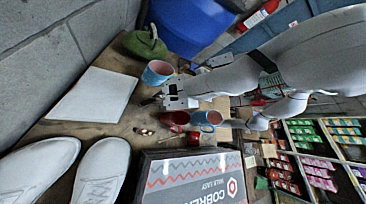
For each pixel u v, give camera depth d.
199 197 0.245
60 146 0.208
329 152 1.687
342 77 0.078
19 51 0.148
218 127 0.788
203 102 0.571
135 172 0.284
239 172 0.342
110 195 0.196
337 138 1.486
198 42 0.636
